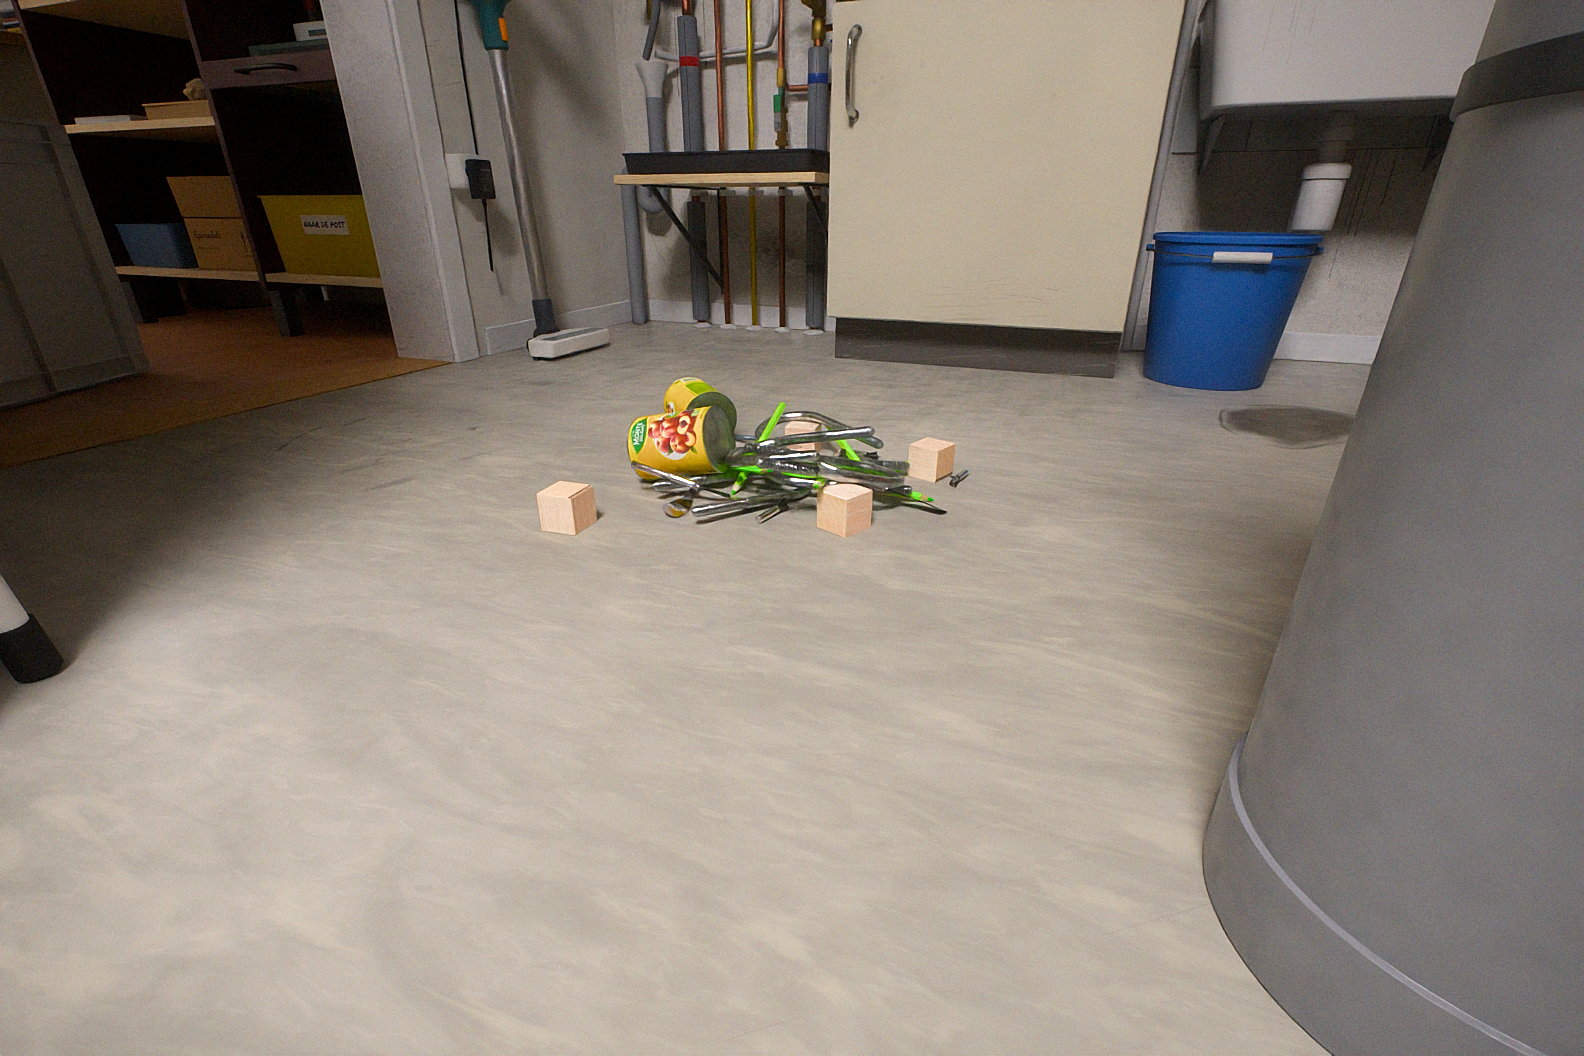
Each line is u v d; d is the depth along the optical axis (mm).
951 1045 287
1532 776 216
